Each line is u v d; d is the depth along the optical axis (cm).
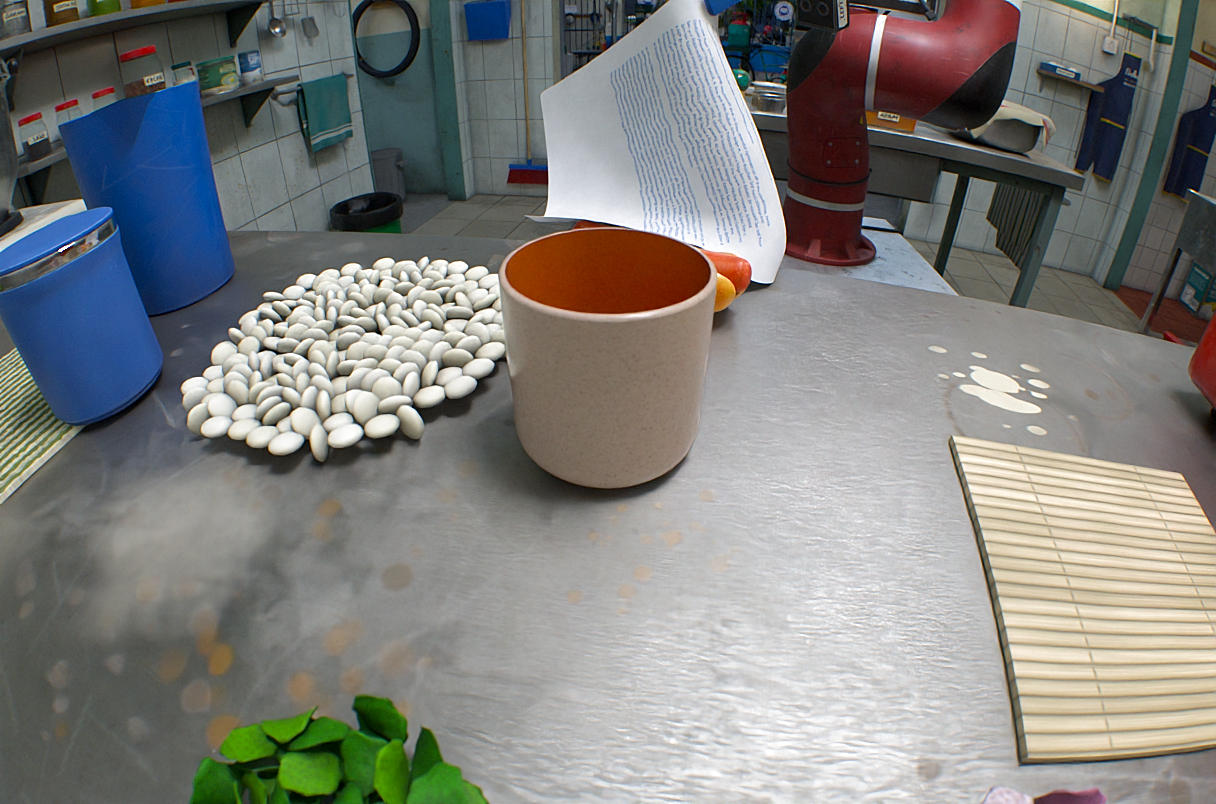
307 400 23.4
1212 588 14.3
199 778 9.4
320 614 16.5
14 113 78.9
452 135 314.1
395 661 15.4
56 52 84.8
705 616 17.0
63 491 19.8
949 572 17.7
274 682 14.3
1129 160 227.4
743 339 31.0
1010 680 13.8
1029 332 32.6
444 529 19.9
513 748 13.4
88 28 81.1
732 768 12.9
